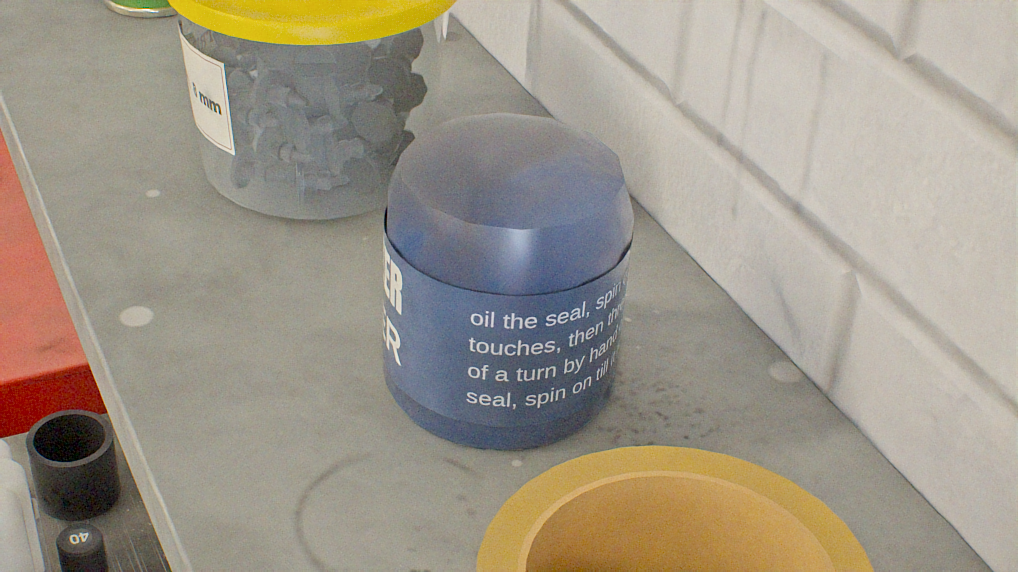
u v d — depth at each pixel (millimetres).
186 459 461
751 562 403
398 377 475
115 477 1333
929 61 421
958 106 414
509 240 428
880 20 437
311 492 452
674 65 551
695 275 557
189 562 426
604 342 465
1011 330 413
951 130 419
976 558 442
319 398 488
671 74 555
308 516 444
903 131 439
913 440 466
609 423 486
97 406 1522
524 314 439
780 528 389
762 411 495
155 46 685
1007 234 407
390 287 462
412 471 463
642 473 397
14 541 1082
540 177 439
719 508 399
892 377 470
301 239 562
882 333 470
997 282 415
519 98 661
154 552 1295
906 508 459
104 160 601
